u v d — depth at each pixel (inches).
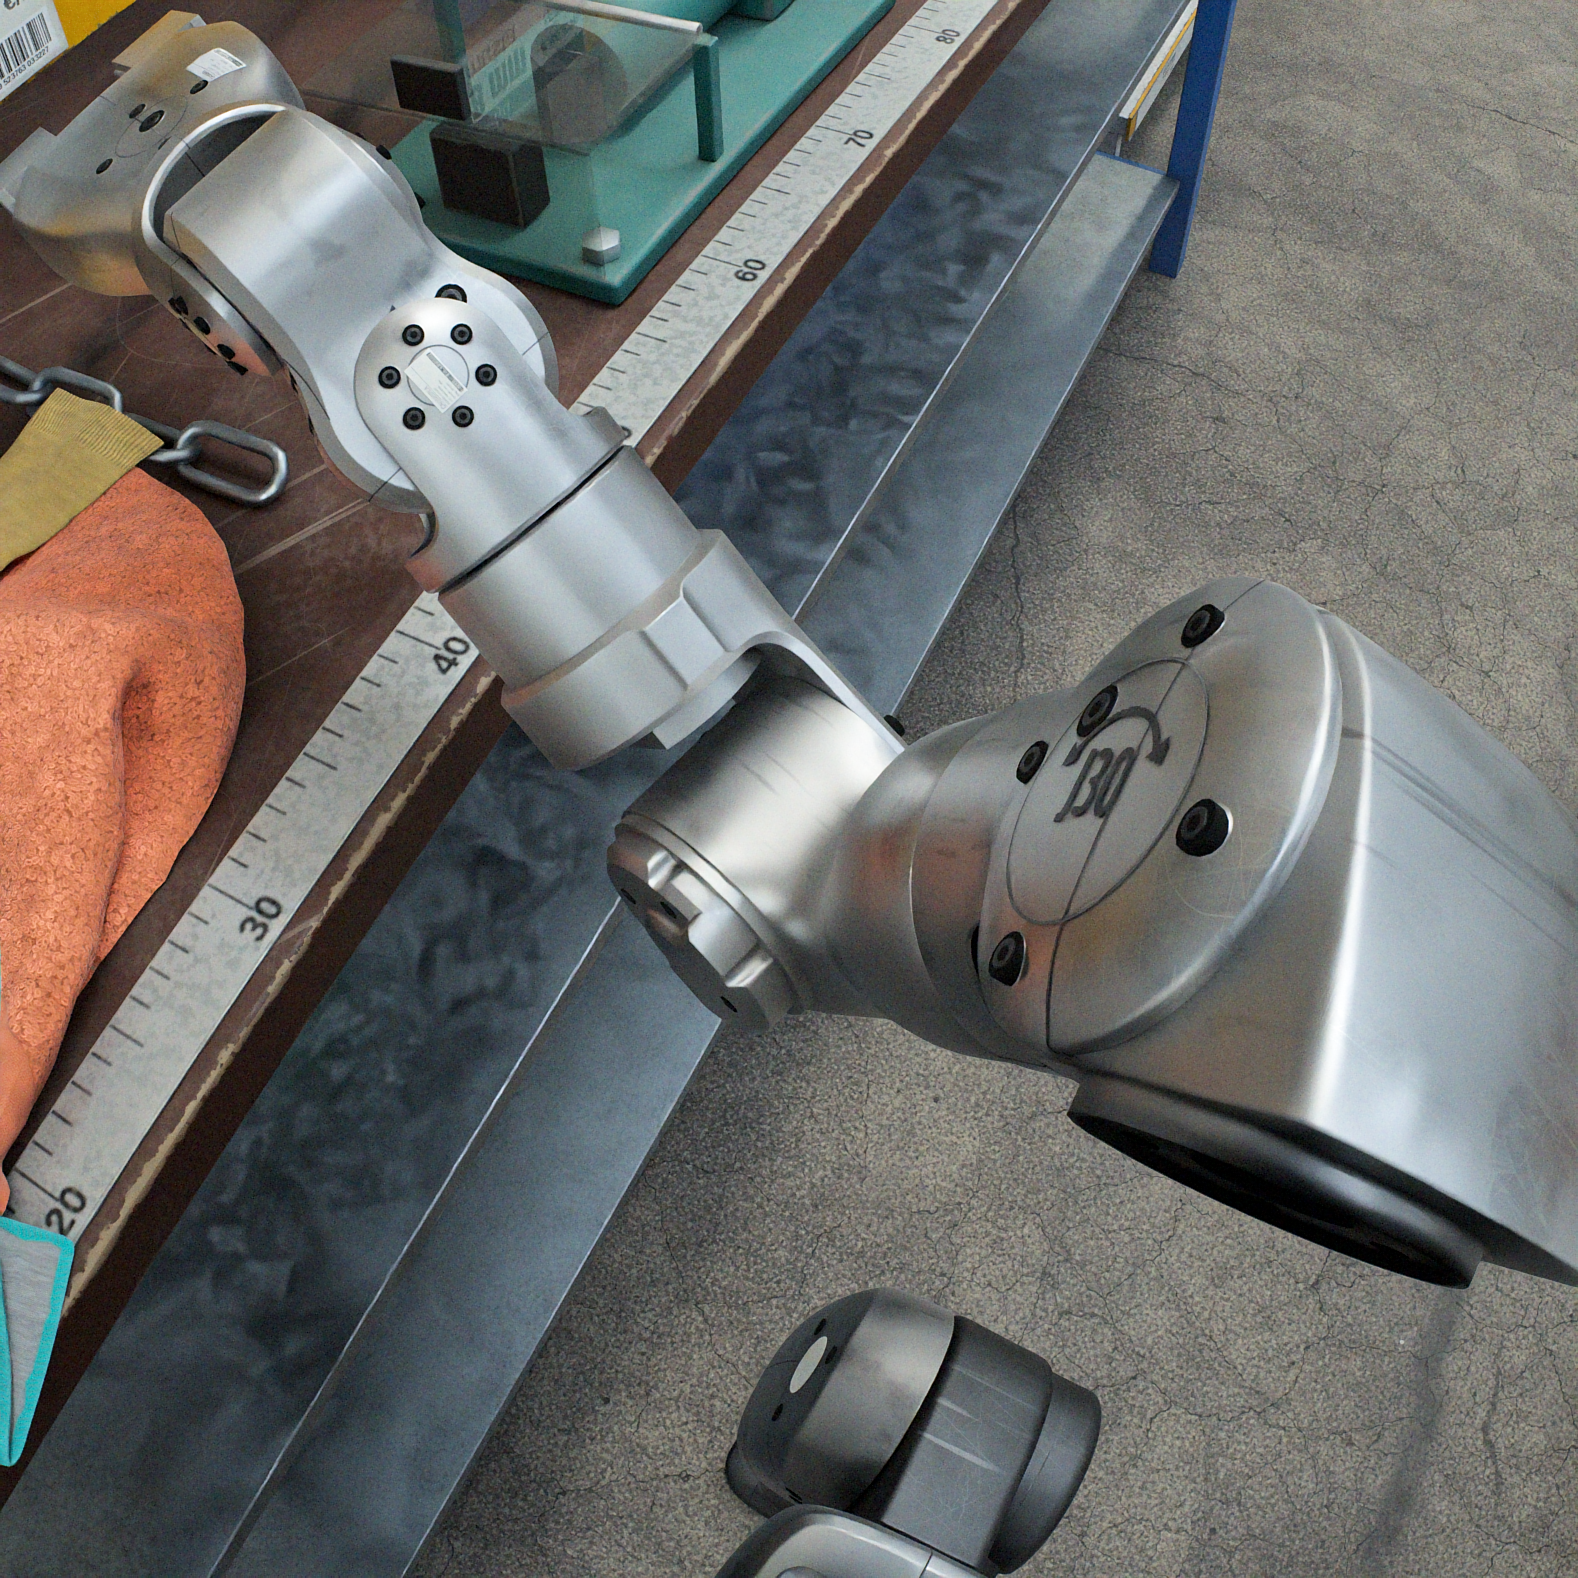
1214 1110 6.17
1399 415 68.72
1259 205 77.72
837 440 39.99
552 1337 47.08
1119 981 6.55
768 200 22.33
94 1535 25.26
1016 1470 19.36
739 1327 47.20
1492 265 75.42
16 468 19.77
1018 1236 48.58
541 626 12.94
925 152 24.58
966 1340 20.83
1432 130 82.73
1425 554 63.94
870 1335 20.90
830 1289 47.82
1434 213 77.87
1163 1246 48.14
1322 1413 44.67
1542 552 64.01
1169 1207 48.87
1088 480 66.39
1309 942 5.92
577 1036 46.18
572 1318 47.43
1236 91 84.26
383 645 17.89
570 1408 45.78
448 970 31.98
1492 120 83.81
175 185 13.01
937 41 24.94
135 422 19.33
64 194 13.62
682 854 13.12
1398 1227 5.85
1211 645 7.13
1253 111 83.05
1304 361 70.72
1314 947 5.88
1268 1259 47.68
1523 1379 44.62
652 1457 44.89
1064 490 66.08
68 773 15.17
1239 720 6.58
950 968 9.51
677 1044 45.98
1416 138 82.13
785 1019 53.06
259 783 16.95
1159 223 67.39
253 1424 26.67
